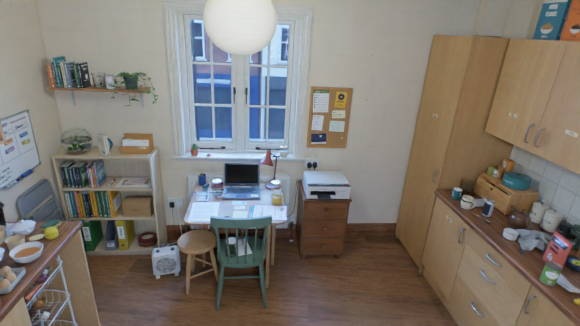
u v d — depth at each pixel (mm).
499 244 2220
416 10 2996
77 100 2990
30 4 2620
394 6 2965
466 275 2544
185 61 3054
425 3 2982
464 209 2647
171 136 3197
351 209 3704
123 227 3178
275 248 3549
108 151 2930
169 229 3548
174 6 2779
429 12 3014
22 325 1675
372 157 3493
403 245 3719
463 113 2722
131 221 3379
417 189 3313
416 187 3333
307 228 3239
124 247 3259
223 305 2792
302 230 3249
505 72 2553
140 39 2858
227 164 3119
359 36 3030
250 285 3024
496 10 2940
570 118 2026
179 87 3037
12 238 1933
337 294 2979
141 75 2966
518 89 2426
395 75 3196
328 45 3032
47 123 2855
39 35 2734
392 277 3226
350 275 3220
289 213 3643
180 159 3278
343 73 3139
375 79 3191
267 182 3367
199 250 2731
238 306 2791
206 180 3296
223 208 2798
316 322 2682
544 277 1878
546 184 2554
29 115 2603
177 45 2926
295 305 2834
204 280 3051
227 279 3079
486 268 2329
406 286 3121
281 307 2806
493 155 2896
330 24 2967
